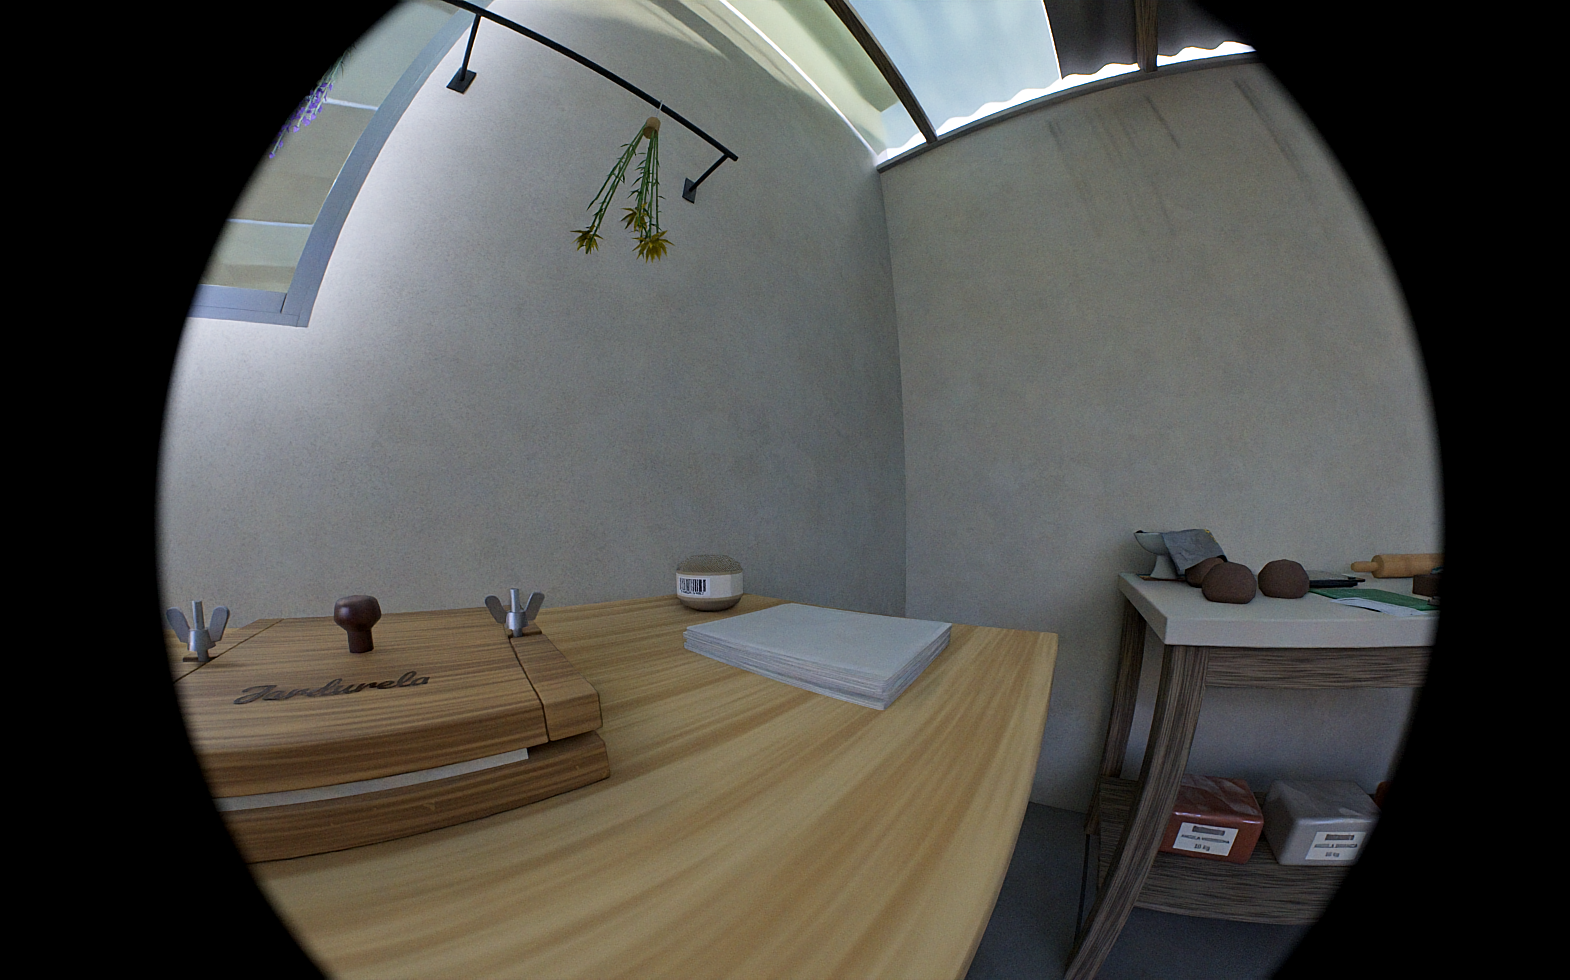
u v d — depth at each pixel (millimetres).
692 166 594
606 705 192
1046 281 956
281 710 50
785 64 826
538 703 109
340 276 203
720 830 105
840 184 1060
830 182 1009
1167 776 351
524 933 51
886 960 56
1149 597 503
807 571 881
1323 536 444
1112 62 582
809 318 901
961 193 1112
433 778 77
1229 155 447
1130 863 356
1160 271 707
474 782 85
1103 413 880
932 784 127
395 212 235
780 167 812
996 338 1088
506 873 67
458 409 348
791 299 846
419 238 269
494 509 390
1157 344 751
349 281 214
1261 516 576
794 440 850
